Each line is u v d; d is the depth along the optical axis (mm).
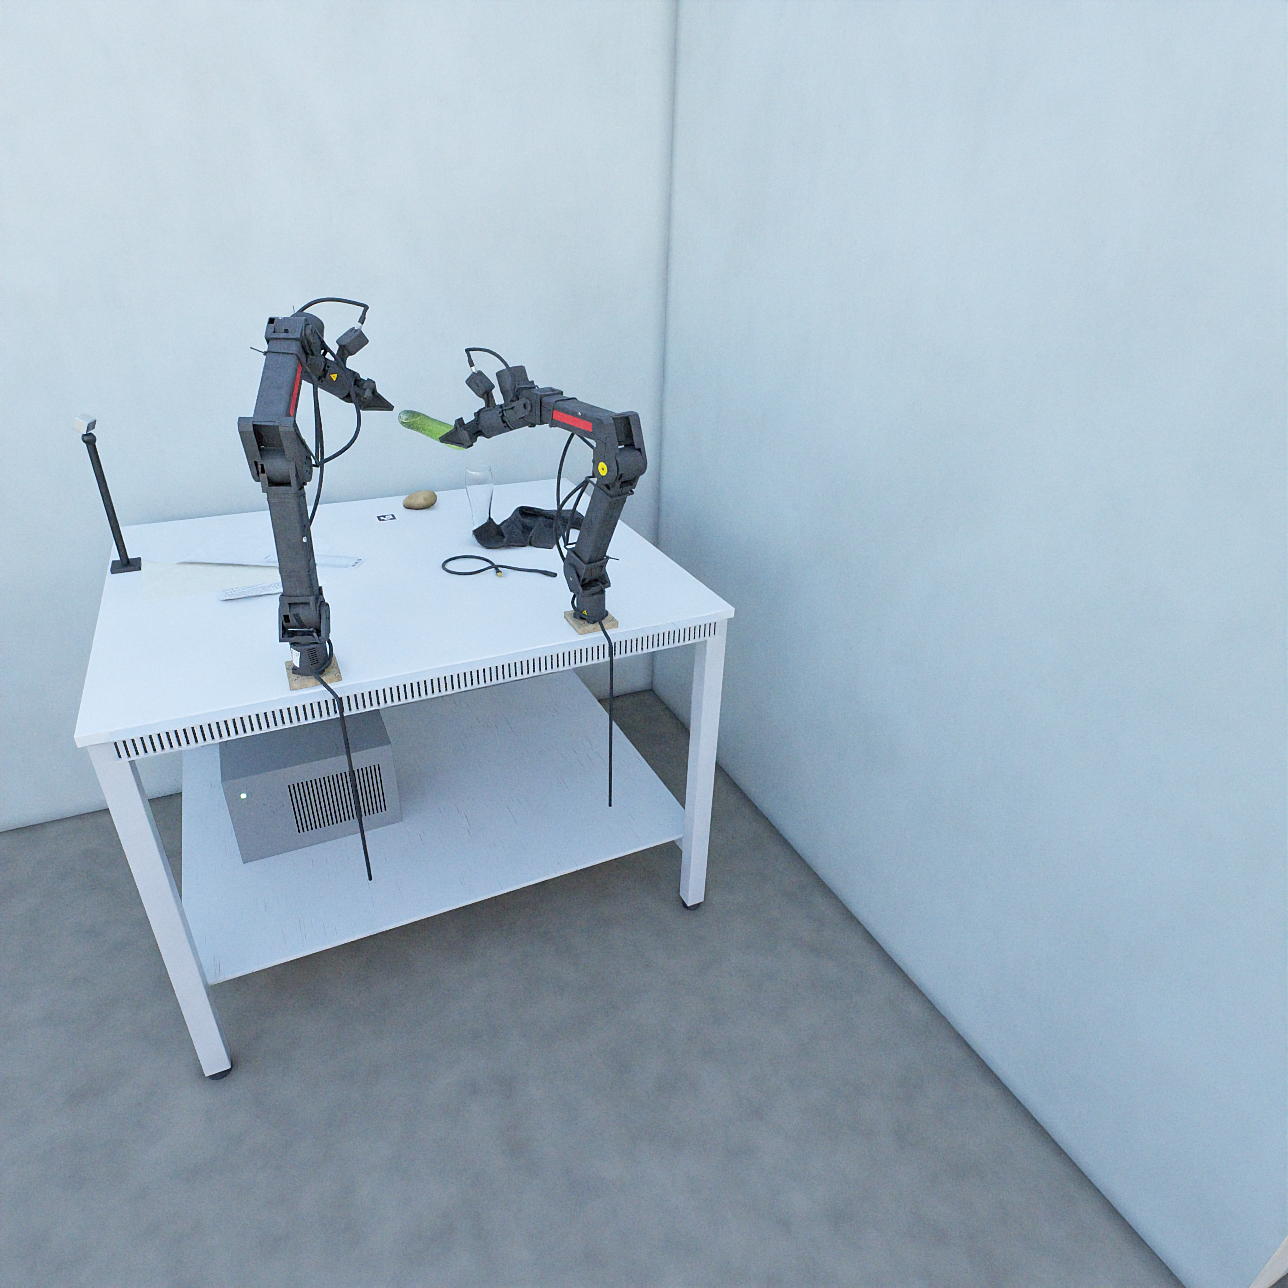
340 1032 1902
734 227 2182
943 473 1673
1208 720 1272
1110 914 1500
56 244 1912
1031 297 1418
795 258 1976
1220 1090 1366
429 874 2021
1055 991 1653
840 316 1868
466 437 1661
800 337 2014
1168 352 1226
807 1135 1724
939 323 1612
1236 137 1096
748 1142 1708
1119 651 1388
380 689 1505
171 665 1542
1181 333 1205
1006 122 1400
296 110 1991
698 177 2296
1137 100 1201
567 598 1851
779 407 2146
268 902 1927
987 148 1443
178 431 2185
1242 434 1155
